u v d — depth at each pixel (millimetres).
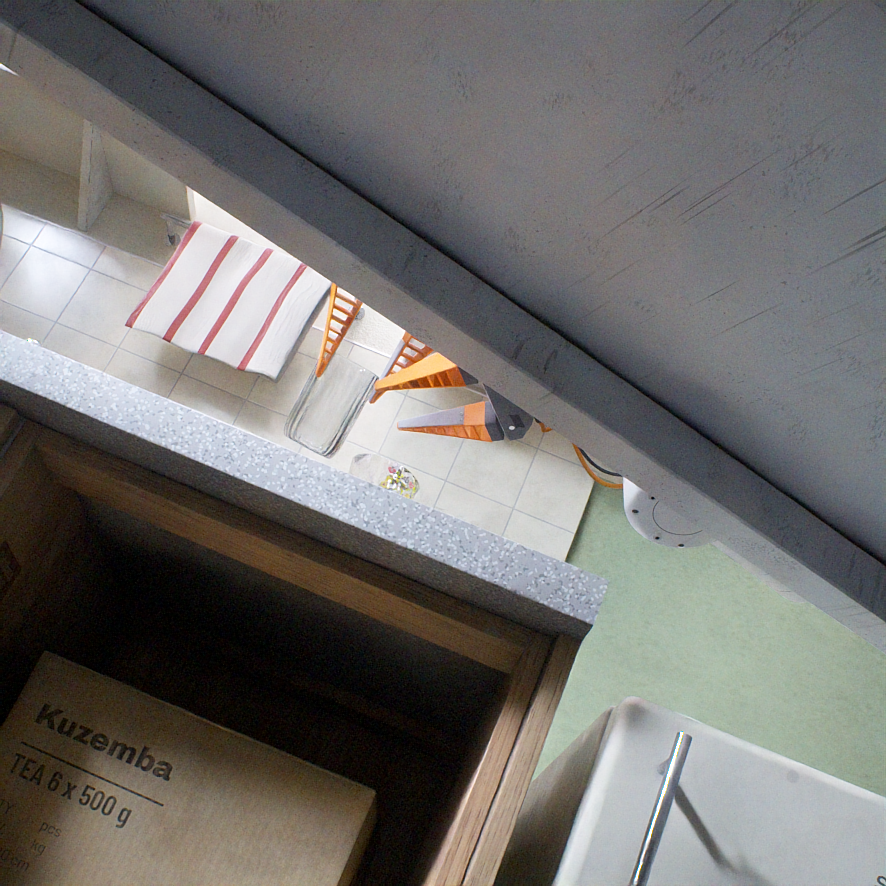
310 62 557
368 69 546
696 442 698
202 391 1606
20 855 957
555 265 620
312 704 1405
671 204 545
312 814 980
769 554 722
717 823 856
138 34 587
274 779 993
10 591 1035
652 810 818
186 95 594
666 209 550
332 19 526
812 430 657
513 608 912
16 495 968
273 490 900
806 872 846
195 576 1189
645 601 1545
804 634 1546
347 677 1304
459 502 1571
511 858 1178
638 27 464
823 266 540
